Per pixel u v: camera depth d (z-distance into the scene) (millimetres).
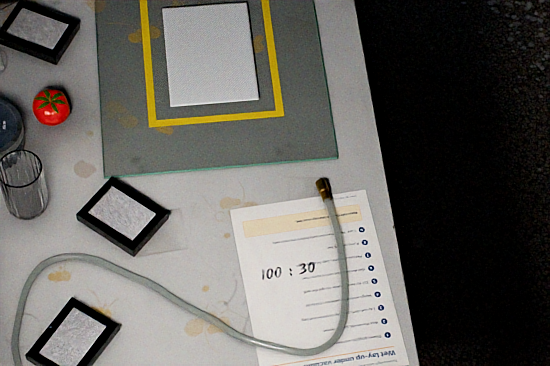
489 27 3449
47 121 2187
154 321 2037
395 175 3212
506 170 3227
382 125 3284
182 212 2136
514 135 3280
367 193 2164
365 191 2165
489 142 3267
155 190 2156
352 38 2323
